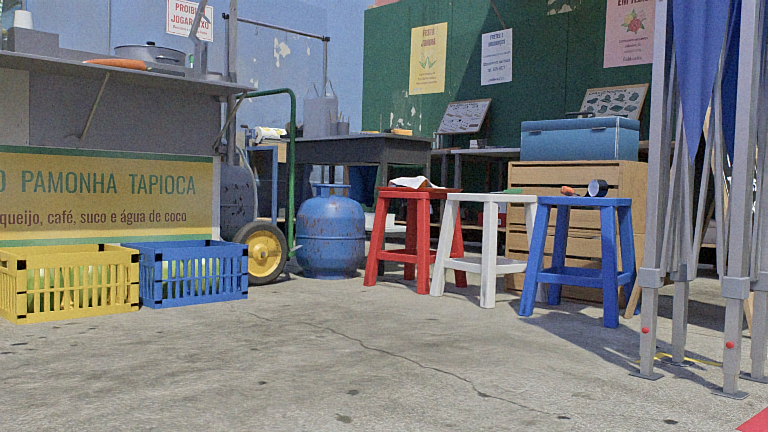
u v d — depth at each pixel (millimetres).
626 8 4652
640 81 4590
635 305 2497
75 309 2245
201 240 2885
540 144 2962
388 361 1793
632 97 4523
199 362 1734
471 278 3529
